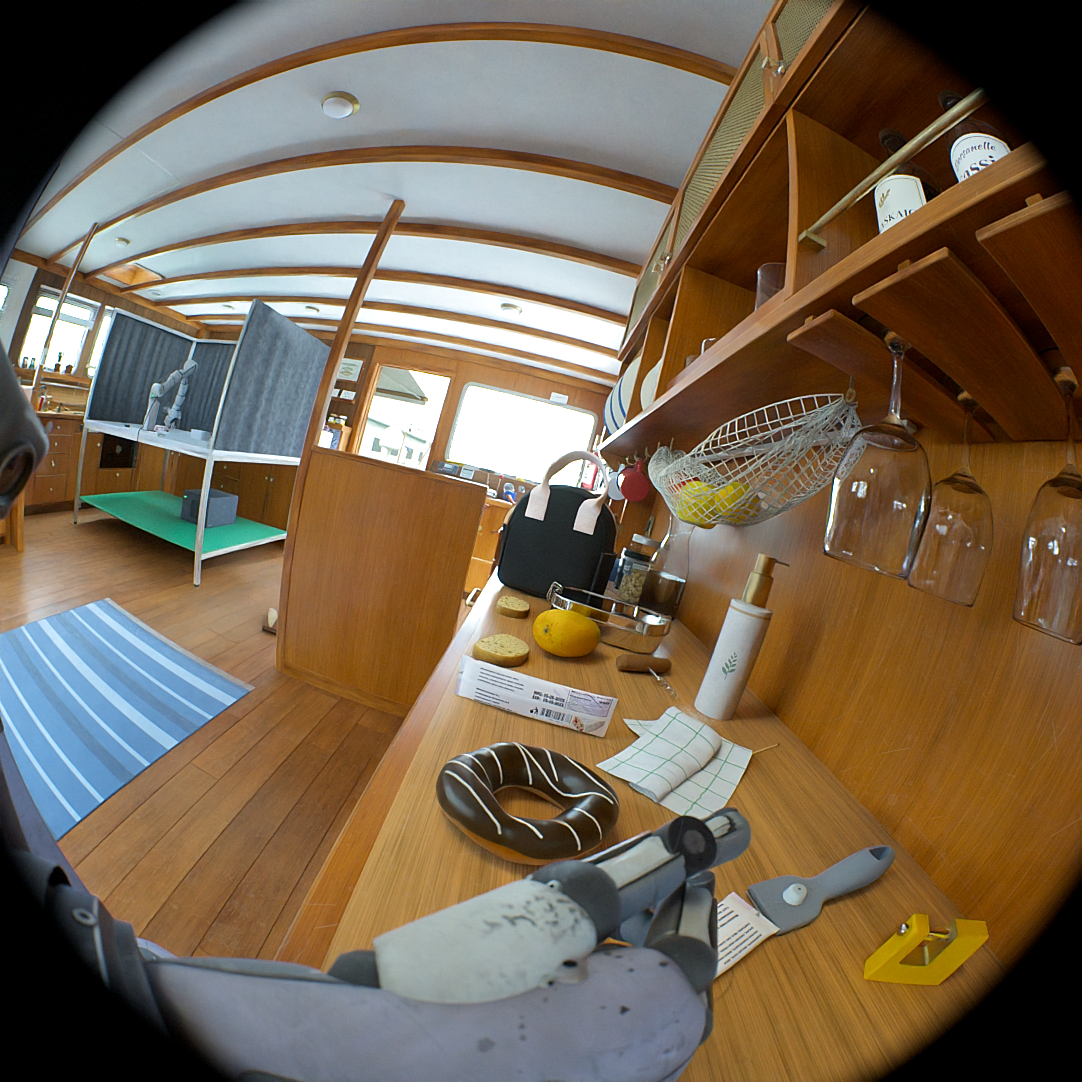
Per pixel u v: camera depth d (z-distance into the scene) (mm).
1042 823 81
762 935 143
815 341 257
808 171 244
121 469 2678
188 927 376
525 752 273
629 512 1484
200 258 1851
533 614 732
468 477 3884
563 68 603
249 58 317
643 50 455
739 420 605
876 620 373
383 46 446
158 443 1923
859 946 121
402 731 305
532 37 456
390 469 1570
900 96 112
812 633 486
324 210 1474
